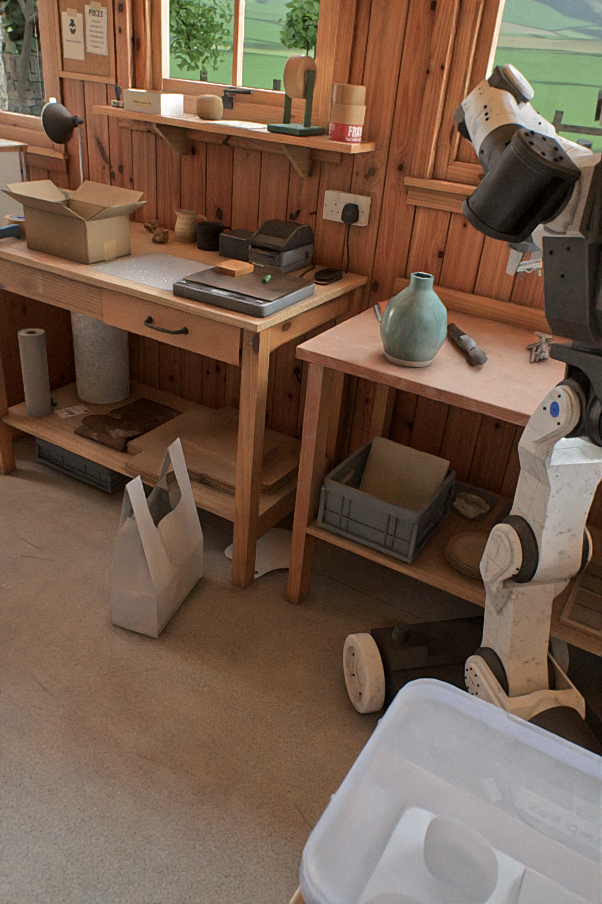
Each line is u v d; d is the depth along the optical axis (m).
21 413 2.670
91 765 1.676
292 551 2.142
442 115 2.019
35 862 1.472
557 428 1.292
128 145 2.602
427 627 1.904
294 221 2.368
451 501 2.268
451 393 1.629
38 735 1.736
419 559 1.987
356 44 2.049
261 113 2.303
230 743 1.760
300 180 2.300
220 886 1.460
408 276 2.233
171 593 2.070
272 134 2.083
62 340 3.016
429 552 2.019
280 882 1.477
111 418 2.608
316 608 2.217
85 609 2.129
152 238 2.440
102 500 2.638
